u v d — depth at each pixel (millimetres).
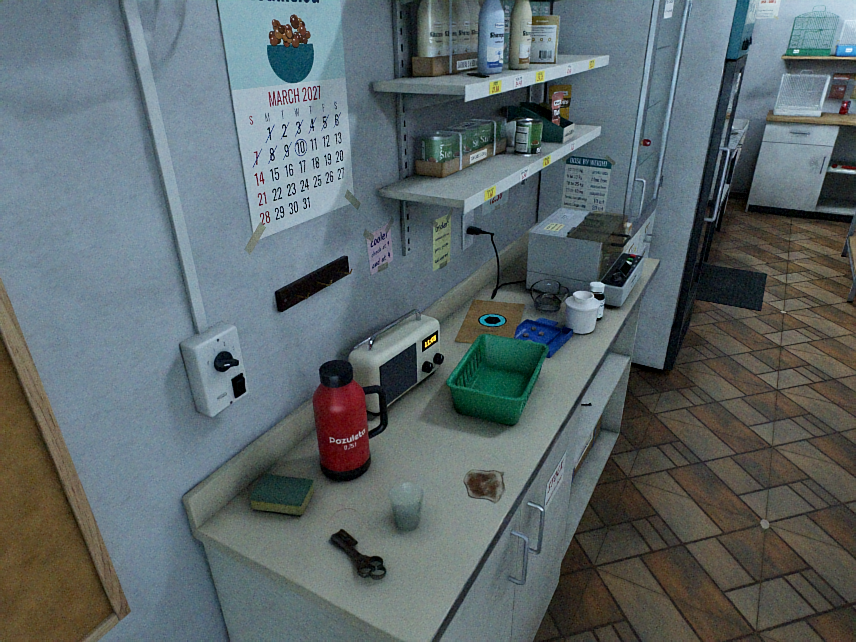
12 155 687
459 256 1813
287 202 1098
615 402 2472
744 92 5650
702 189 2630
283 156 1063
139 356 896
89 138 759
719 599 1914
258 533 1032
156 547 1009
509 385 1428
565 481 1599
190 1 840
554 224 1889
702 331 3535
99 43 744
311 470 1174
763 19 5347
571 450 1576
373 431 1178
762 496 2318
